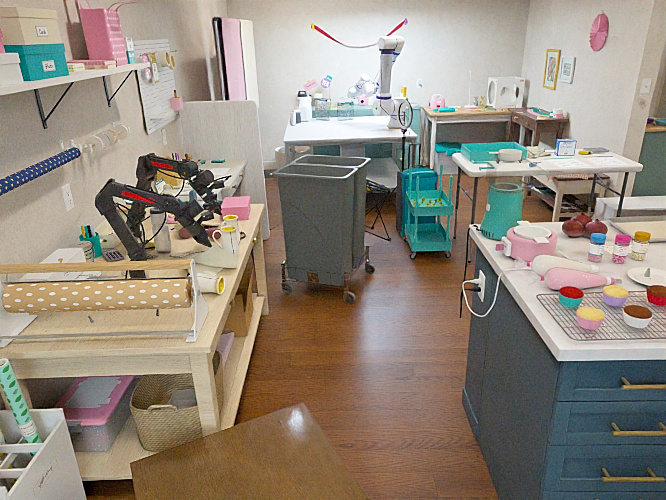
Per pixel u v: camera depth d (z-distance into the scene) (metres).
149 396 2.261
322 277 3.509
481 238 2.084
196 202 2.139
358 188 3.496
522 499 1.772
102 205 1.999
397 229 4.704
